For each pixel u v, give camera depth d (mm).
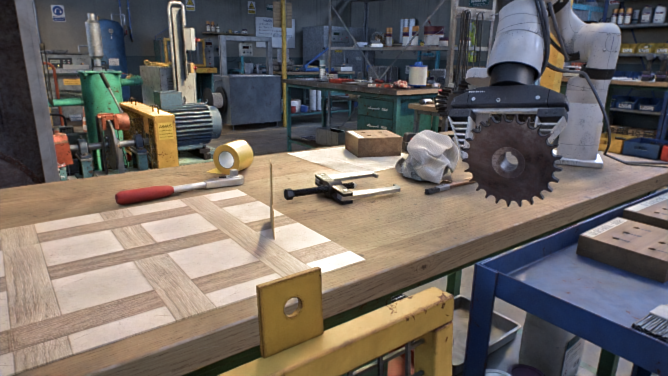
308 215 778
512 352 1480
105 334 441
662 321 542
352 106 10318
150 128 2737
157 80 3838
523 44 651
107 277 551
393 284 600
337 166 1119
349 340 264
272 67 7200
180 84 3748
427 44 4412
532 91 640
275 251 630
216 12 8954
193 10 8685
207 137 3501
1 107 2053
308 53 10006
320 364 252
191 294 515
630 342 485
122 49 7692
